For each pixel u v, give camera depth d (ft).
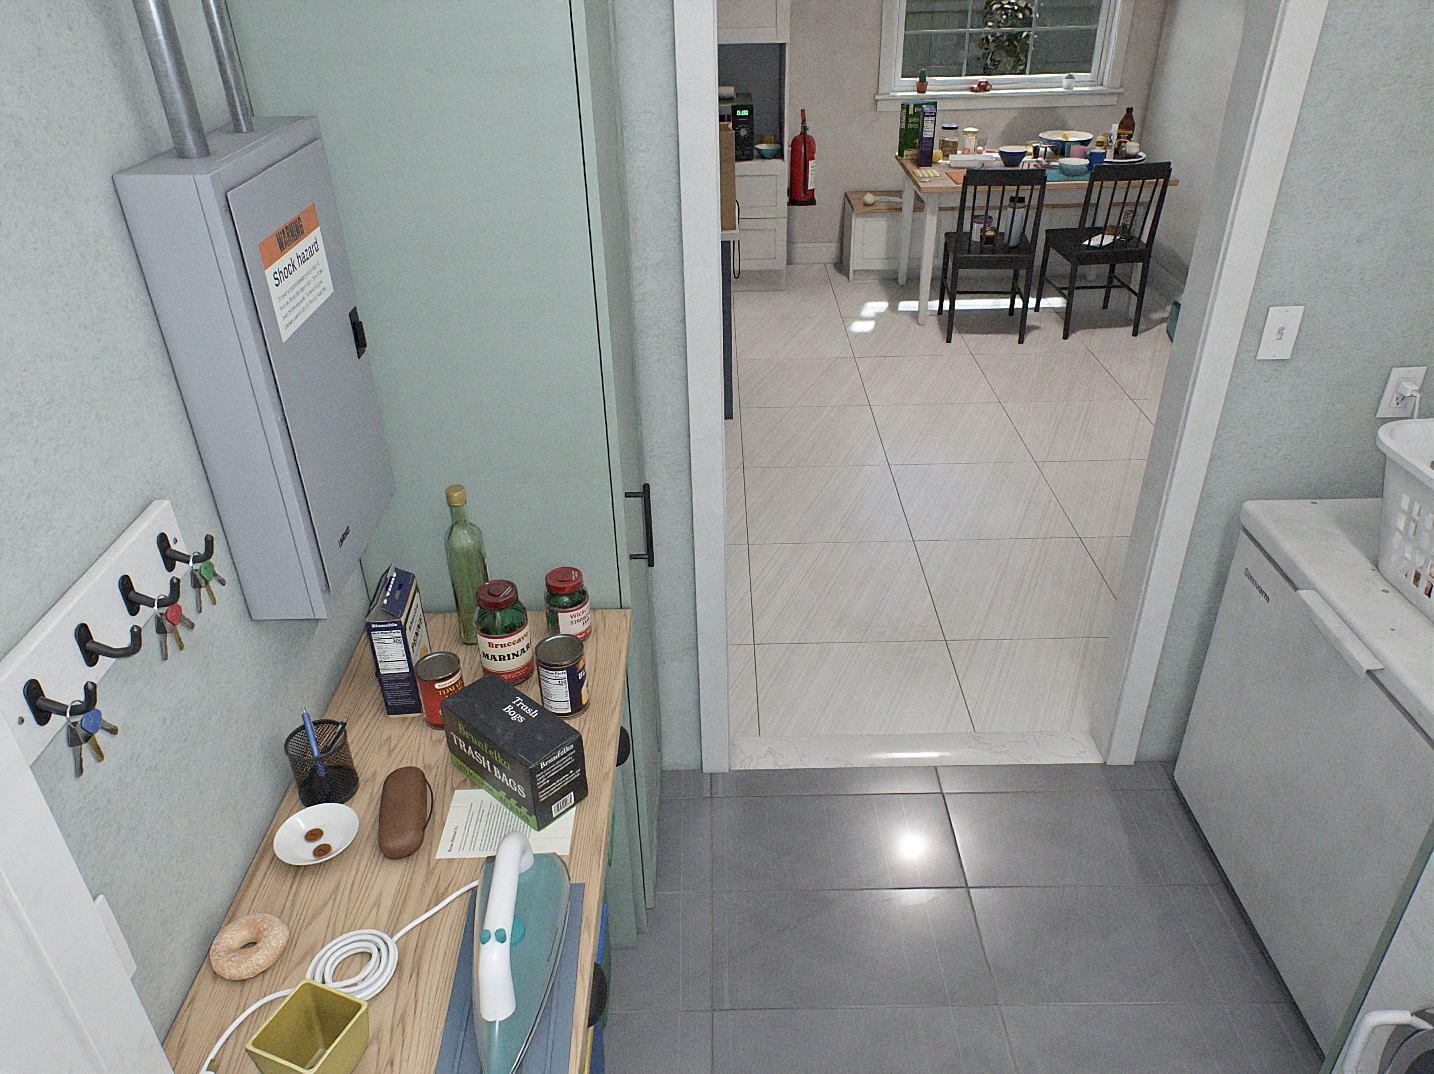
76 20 3.531
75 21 3.525
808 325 18.932
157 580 3.794
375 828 4.774
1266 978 7.400
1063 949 7.613
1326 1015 6.716
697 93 6.327
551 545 6.017
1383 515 6.582
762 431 15.151
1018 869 8.233
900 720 9.740
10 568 3.130
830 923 7.823
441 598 6.197
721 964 7.538
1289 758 7.055
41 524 3.272
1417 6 6.206
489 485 5.811
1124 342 17.917
